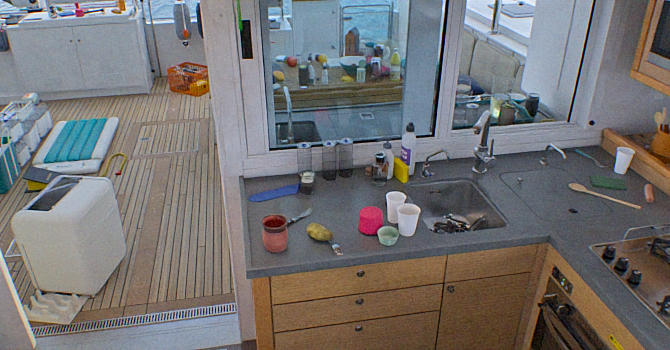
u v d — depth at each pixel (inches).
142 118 201.85
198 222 139.09
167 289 116.08
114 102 217.07
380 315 72.31
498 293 74.39
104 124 189.45
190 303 112.12
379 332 73.88
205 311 109.98
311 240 70.12
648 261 65.08
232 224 89.35
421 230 72.00
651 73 80.30
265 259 66.64
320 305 69.43
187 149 177.85
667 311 57.26
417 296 71.83
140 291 115.57
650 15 78.83
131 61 218.12
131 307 111.17
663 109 85.37
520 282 74.12
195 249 128.75
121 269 122.26
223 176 84.37
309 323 70.63
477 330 77.38
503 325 77.90
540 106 111.19
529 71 114.07
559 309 67.81
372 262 66.83
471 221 85.26
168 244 130.66
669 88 76.68
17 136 163.18
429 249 67.48
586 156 90.45
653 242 67.53
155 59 242.48
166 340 102.81
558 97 104.57
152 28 233.90
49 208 104.84
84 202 107.74
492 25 167.64
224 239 132.27
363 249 68.30
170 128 193.37
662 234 70.57
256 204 78.21
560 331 68.69
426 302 72.69
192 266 123.01
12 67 214.74
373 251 67.92
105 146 173.44
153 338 103.28
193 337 103.46
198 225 137.86
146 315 109.09
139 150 177.39
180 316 108.83
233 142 81.81
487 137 83.52
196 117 202.47
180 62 245.17
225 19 72.75
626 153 85.63
